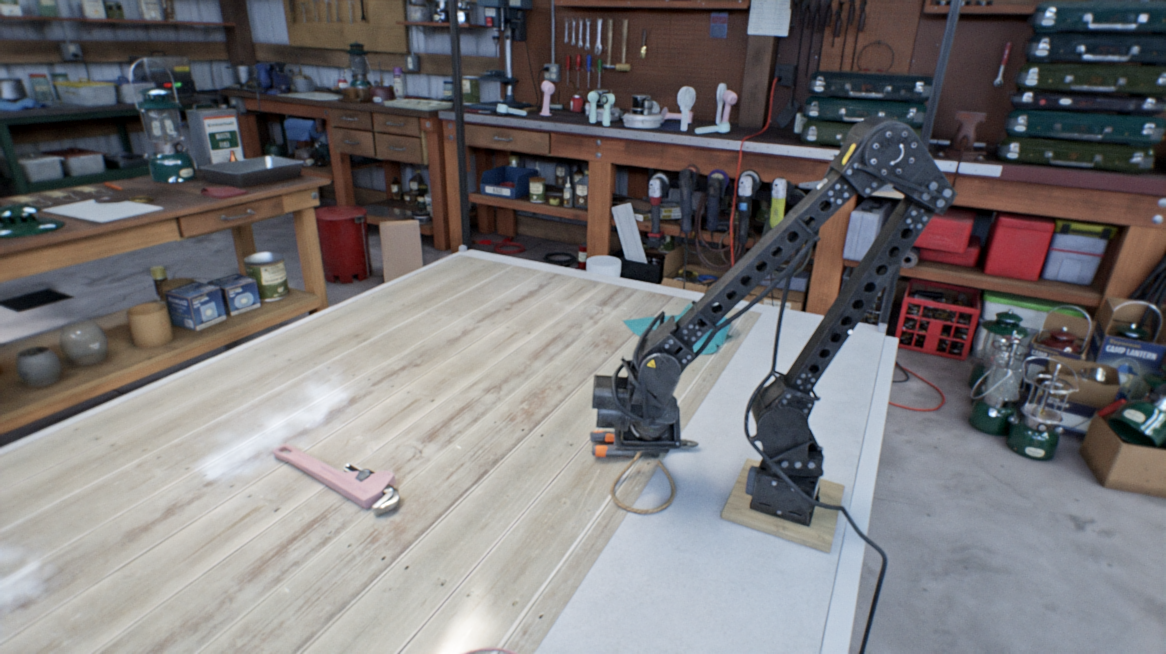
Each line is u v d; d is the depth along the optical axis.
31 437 1.162
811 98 3.209
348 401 1.297
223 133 2.908
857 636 1.742
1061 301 3.123
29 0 4.415
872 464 1.165
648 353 0.918
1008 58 3.274
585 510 1.024
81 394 2.211
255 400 1.291
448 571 0.903
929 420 2.736
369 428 1.214
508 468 1.116
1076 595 1.899
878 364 1.516
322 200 5.761
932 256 3.297
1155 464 2.281
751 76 3.732
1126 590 1.924
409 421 1.239
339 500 1.030
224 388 1.330
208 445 1.152
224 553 0.923
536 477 1.096
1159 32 2.759
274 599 0.852
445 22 4.498
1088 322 2.853
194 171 2.767
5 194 4.512
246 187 2.668
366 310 1.708
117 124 4.950
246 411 1.255
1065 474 2.426
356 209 3.947
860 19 3.325
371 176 5.578
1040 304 3.080
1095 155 2.785
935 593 1.886
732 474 1.120
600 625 0.830
